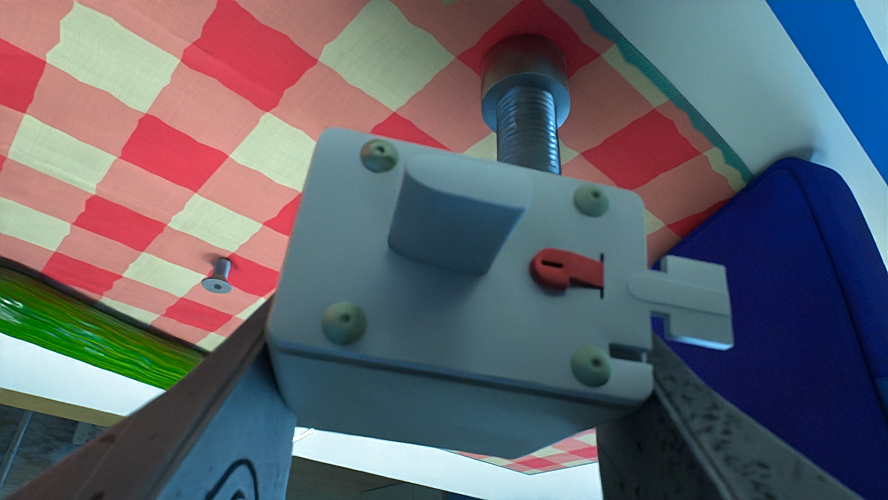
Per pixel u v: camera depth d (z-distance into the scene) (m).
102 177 0.266
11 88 0.224
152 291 0.356
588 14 0.191
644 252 0.075
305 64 0.211
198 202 0.281
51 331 0.339
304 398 0.082
